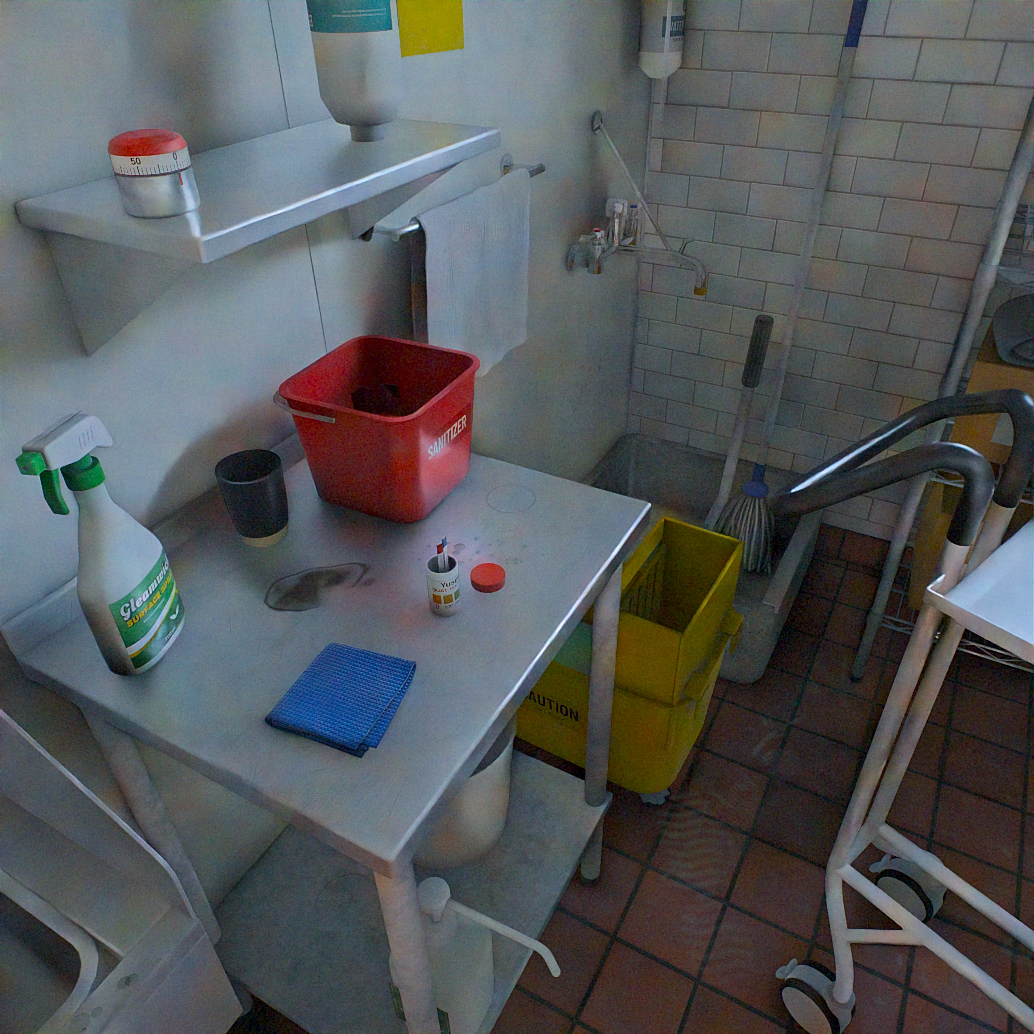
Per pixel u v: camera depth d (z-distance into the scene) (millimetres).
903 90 1700
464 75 1285
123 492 937
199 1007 677
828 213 1893
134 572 796
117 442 912
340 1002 1161
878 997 1398
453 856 1296
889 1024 1364
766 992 1407
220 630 890
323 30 846
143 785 1006
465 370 1078
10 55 709
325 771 739
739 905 1532
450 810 1209
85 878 675
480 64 1315
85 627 897
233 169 831
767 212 1958
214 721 788
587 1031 1362
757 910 1524
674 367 2297
